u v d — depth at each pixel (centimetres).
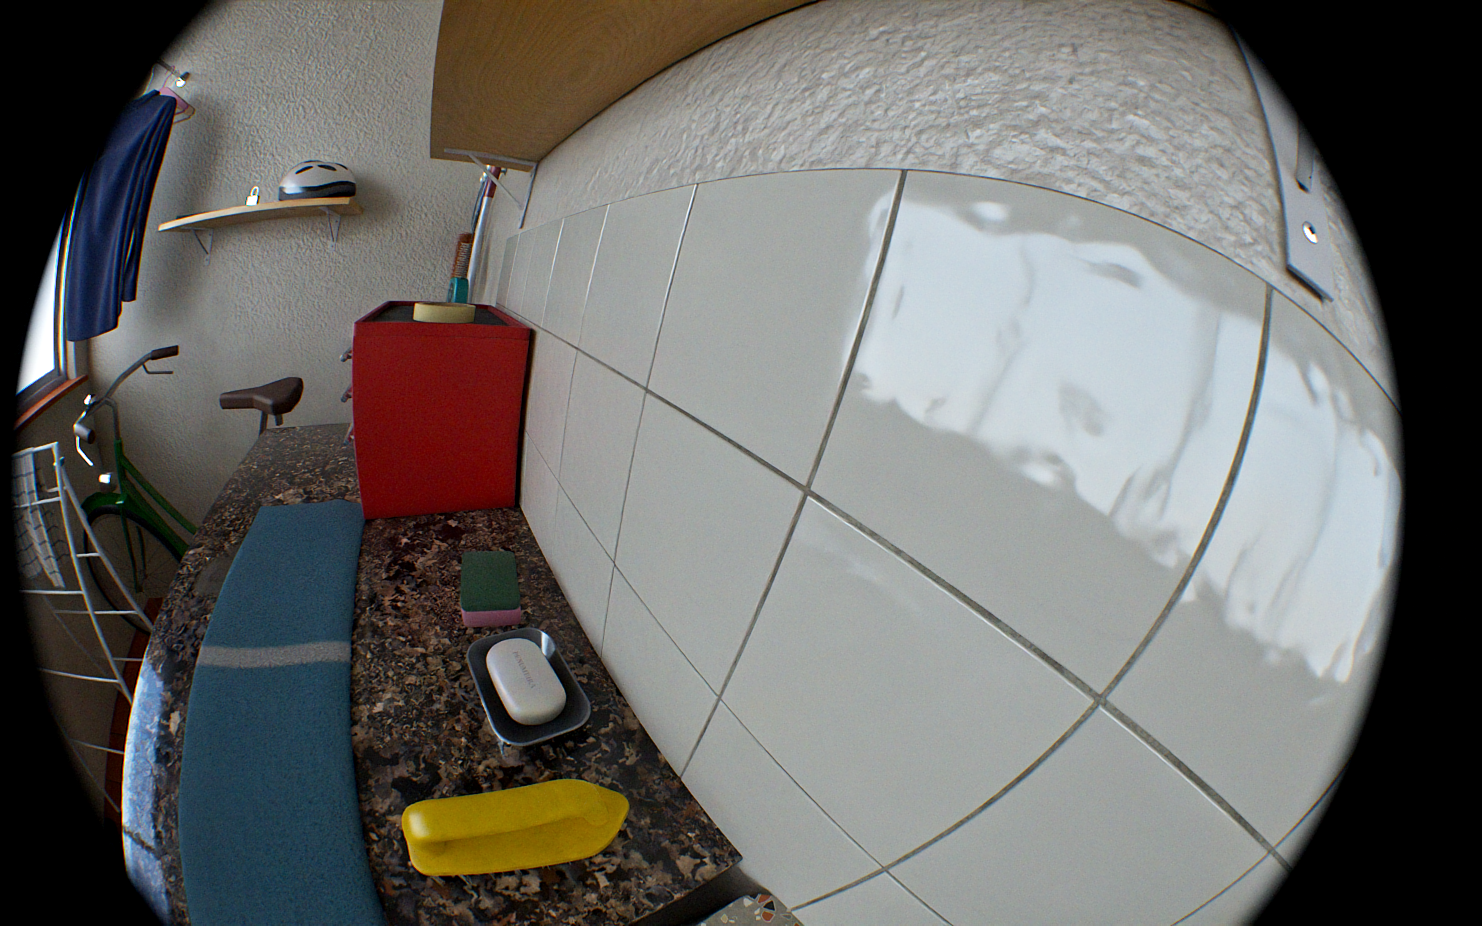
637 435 29.5
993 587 11.6
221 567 24.3
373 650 28.9
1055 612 9.7
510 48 19.4
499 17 14.2
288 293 70.5
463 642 34.6
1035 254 9.1
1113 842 5.6
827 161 15.2
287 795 12.3
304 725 18.1
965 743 11.9
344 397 44.8
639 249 27.9
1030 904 7.3
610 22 17.0
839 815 16.5
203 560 22.9
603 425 33.6
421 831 13.1
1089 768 7.6
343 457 55.0
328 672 23.5
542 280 48.1
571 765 27.3
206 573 22.1
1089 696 8.4
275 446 49.2
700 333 22.9
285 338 76.0
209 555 24.1
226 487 34.4
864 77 12.3
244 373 68.9
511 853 16.7
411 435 44.2
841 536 16.6
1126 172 5.5
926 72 9.9
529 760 26.4
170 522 55.8
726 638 22.9
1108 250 7.0
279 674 20.1
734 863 22.5
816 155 15.6
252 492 37.1
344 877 10.1
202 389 57.3
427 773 21.5
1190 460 5.9
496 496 56.2
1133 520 7.7
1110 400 8.1
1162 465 6.8
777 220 17.6
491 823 15.3
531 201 58.7
